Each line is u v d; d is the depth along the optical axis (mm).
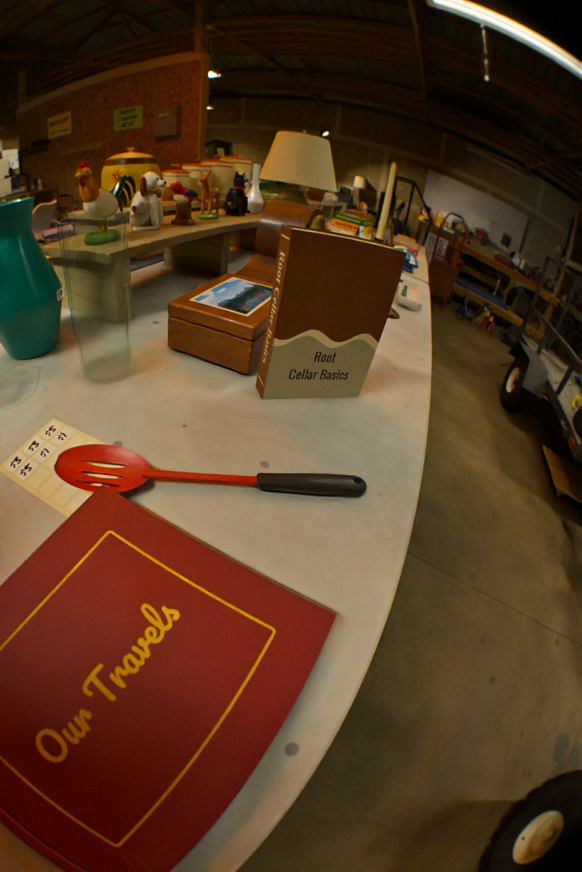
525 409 1816
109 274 531
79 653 194
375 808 459
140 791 130
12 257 391
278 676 186
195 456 373
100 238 520
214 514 322
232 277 566
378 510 326
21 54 2022
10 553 281
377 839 372
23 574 230
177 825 114
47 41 3064
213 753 150
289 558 290
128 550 251
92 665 189
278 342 386
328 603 258
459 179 3968
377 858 314
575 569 871
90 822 110
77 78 4459
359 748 615
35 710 161
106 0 1866
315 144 791
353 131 4655
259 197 875
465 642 790
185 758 148
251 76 3690
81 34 2998
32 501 323
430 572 1000
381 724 657
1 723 150
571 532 1027
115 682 181
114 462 356
